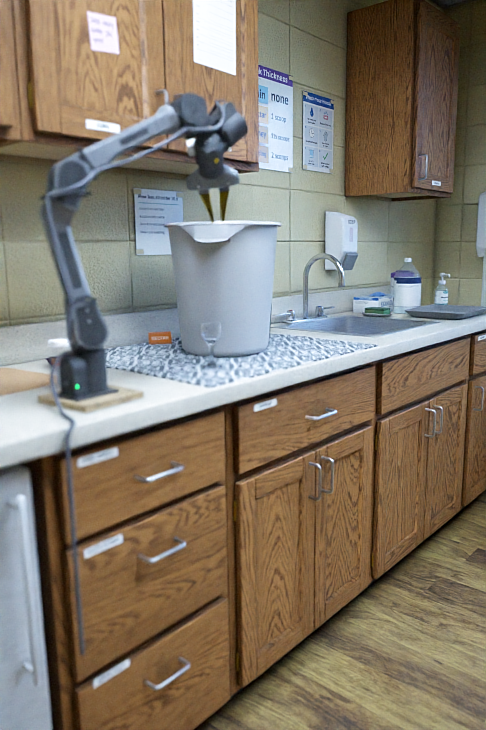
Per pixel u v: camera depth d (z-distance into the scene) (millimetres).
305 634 1721
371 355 1768
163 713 1314
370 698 1648
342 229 2568
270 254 1630
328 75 2529
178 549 1238
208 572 1374
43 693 1097
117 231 1821
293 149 2409
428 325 2285
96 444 1127
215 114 1205
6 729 1047
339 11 2537
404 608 2060
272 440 1500
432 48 2520
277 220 2383
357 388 1784
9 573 1019
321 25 2455
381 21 2483
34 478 1071
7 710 1045
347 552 1868
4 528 1003
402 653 1830
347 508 1837
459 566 2327
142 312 1903
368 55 2542
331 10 2494
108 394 1181
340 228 2571
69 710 1148
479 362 2515
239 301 1593
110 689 1192
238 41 1666
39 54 1232
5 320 1586
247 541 1470
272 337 1994
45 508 1061
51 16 1242
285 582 1629
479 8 3128
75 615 1108
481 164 3240
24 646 1056
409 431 2103
